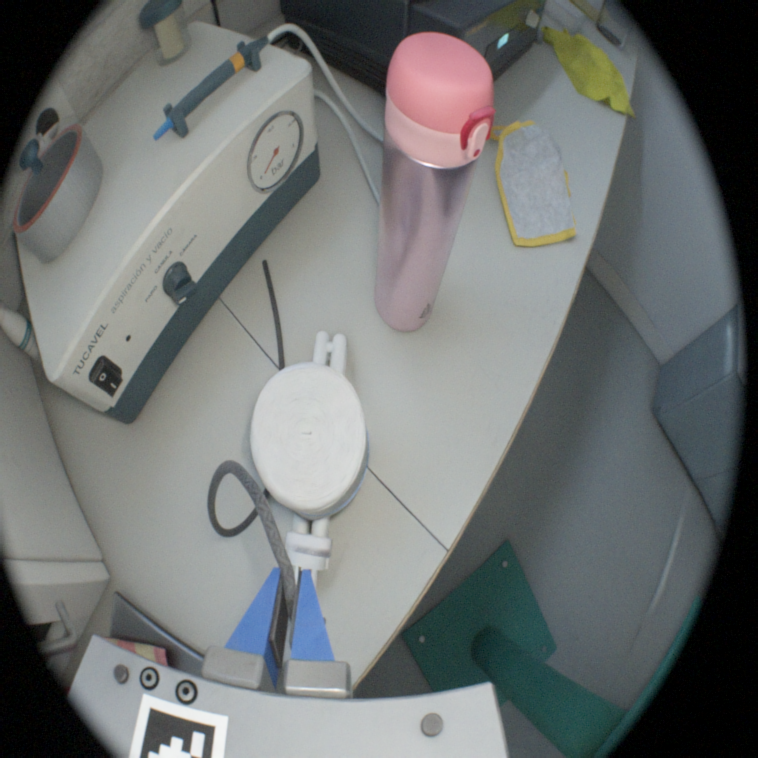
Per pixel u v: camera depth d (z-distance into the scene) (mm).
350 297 329
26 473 198
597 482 1146
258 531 276
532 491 1148
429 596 1066
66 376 188
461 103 132
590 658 959
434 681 973
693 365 961
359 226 349
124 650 79
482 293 331
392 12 291
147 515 276
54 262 203
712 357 825
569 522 1113
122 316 220
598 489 1139
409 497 284
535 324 324
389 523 279
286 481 187
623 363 1271
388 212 212
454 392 306
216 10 335
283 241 345
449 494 285
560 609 1028
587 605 1022
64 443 289
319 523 250
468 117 137
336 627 257
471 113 136
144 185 217
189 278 250
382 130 387
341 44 371
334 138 383
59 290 196
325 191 361
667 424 1082
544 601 1042
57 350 183
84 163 192
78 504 264
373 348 316
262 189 286
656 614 967
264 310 326
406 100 140
